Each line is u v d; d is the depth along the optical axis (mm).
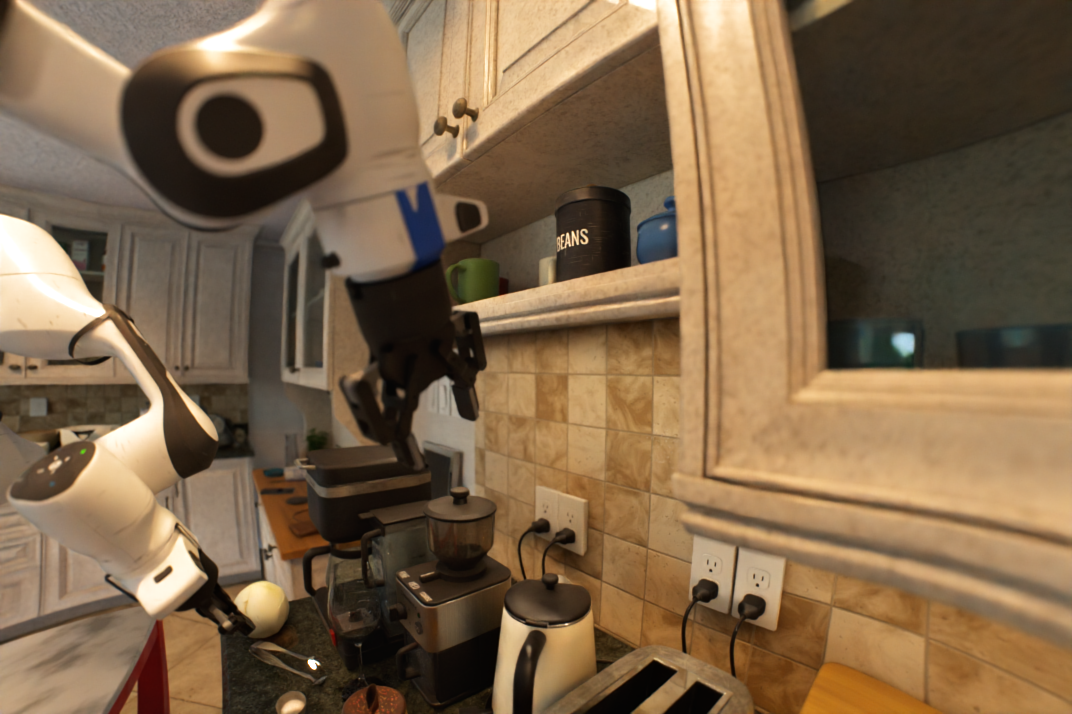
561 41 458
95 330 409
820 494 206
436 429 1309
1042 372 142
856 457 196
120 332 426
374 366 299
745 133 242
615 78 422
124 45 972
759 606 490
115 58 1014
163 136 151
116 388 2282
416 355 315
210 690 1413
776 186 226
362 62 204
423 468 814
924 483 168
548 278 679
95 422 2199
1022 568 140
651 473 682
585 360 806
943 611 357
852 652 418
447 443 1252
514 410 980
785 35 219
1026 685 322
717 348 260
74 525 307
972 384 155
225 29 945
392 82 220
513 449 982
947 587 158
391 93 221
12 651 560
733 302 255
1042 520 136
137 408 2364
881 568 180
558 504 840
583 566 798
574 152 600
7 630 1661
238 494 2306
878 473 185
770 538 231
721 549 560
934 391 167
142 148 152
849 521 192
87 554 325
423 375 320
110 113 205
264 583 700
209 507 2183
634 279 371
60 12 895
